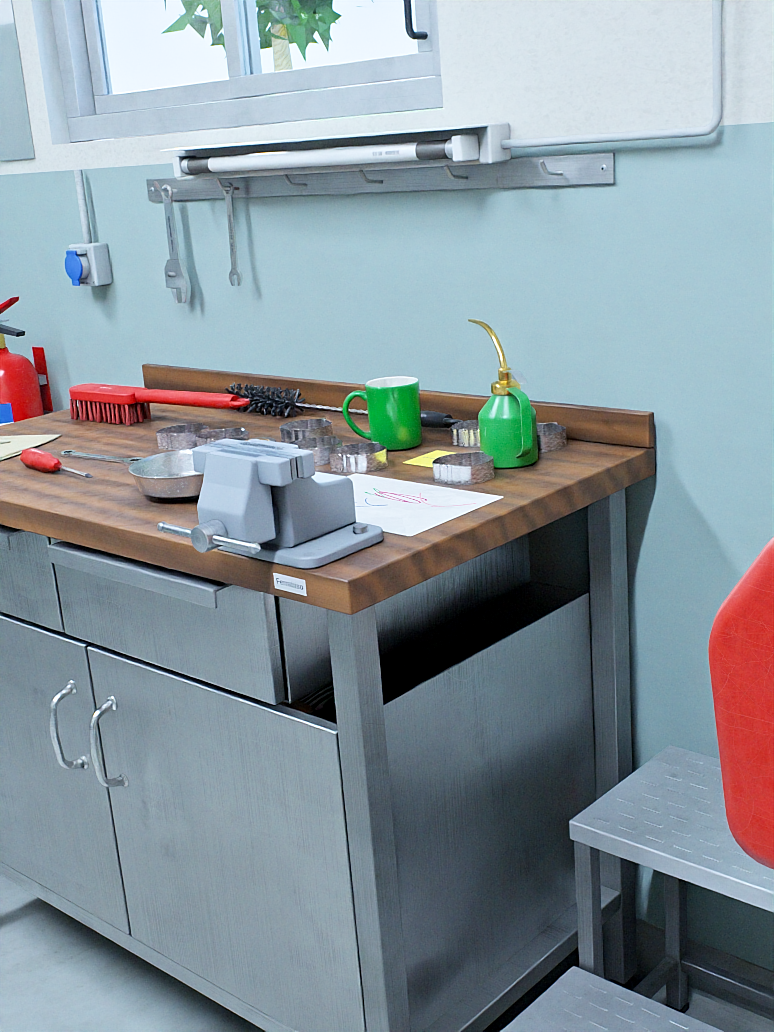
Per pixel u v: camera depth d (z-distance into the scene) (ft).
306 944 5.326
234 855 5.512
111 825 6.161
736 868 5.107
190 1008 6.793
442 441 6.246
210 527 4.489
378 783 4.842
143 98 8.004
